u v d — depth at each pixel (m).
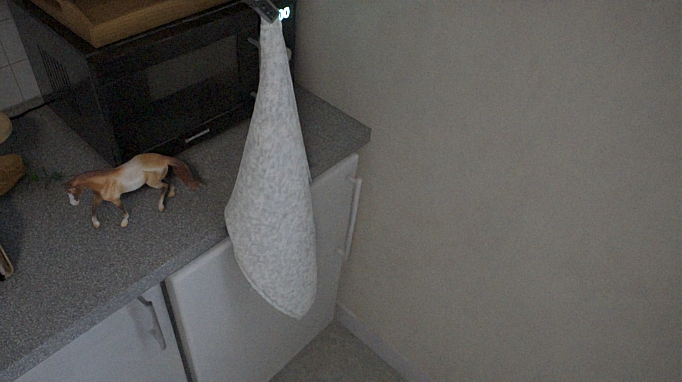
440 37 0.968
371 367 1.741
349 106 1.243
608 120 0.827
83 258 0.877
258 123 0.788
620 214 0.895
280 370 1.705
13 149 1.055
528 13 0.830
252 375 1.492
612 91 0.800
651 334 0.972
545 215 1.007
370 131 1.215
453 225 1.201
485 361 1.383
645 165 0.821
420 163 1.172
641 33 0.729
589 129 0.857
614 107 0.810
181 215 0.966
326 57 1.213
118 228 0.931
